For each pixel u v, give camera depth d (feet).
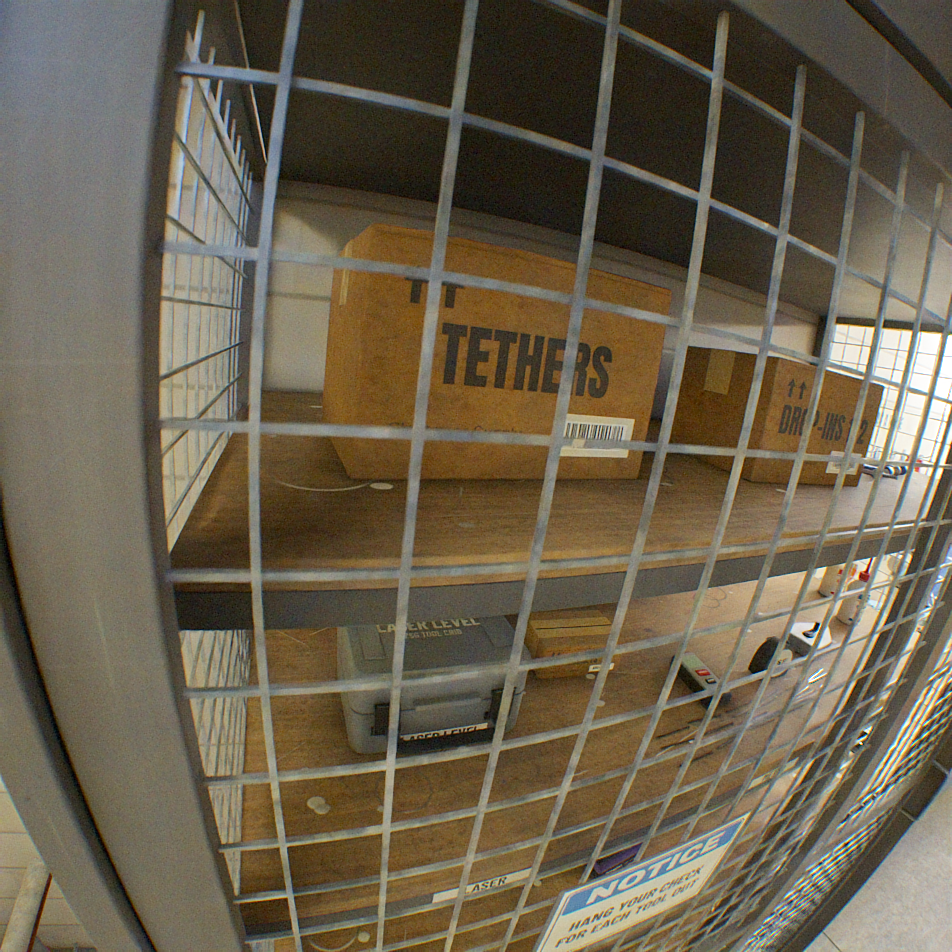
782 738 1.946
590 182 0.480
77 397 0.358
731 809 1.110
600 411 1.500
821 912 3.230
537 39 0.936
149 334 0.383
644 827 1.561
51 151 0.295
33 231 0.309
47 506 0.372
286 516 0.979
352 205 2.431
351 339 1.285
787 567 1.325
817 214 1.623
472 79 1.162
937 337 4.768
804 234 1.897
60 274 0.326
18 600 0.391
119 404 0.373
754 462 1.837
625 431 1.561
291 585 0.821
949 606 1.289
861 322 3.476
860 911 4.325
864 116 0.577
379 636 1.843
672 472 1.838
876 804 2.401
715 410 2.065
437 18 0.895
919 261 1.770
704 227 0.537
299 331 2.543
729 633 2.865
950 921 3.925
